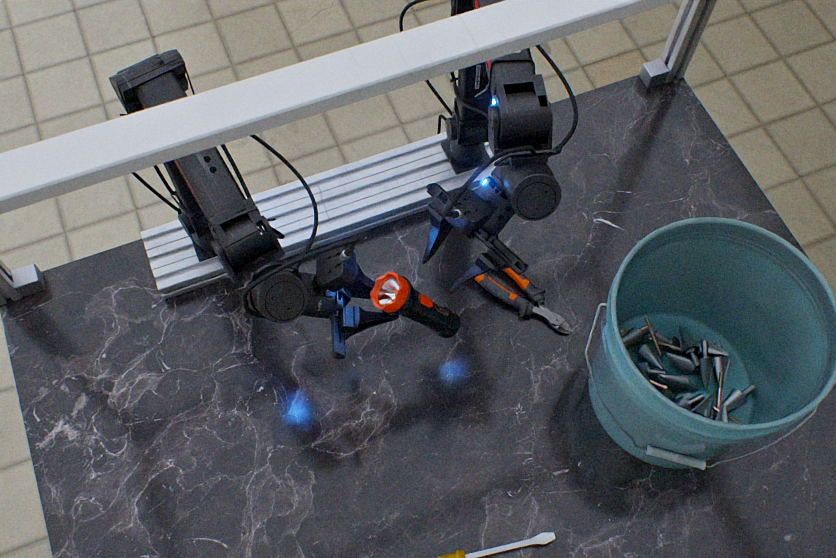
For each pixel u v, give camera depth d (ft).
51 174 1.797
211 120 1.864
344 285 3.564
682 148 5.293
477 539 4.228
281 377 4.594
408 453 4.417
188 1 9.123
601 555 4.201
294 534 4.228
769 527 4.271
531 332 4.728
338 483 4.343
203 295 4.805
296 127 8.404
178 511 4.271
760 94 8.655
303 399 4.540
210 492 4.315
